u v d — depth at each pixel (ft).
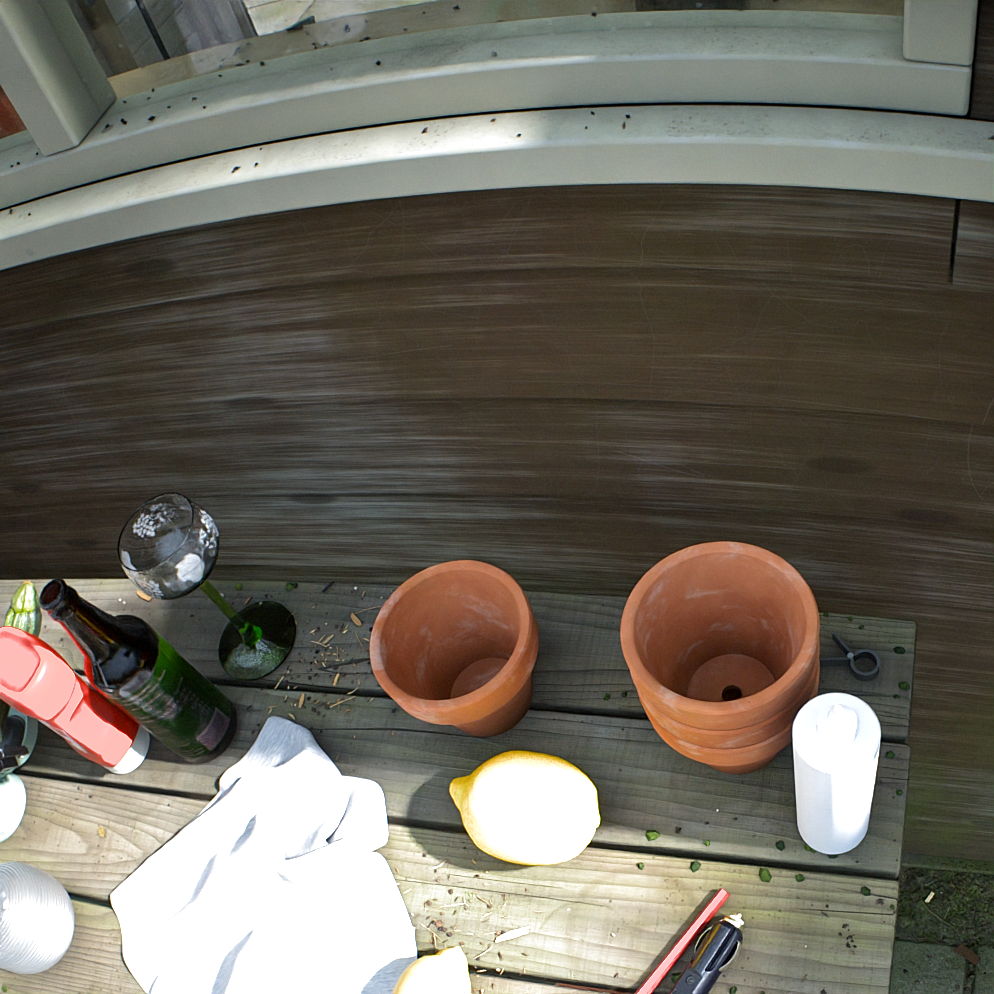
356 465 2.428
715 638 2.230
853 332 1.864
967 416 2.017
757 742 2.060
